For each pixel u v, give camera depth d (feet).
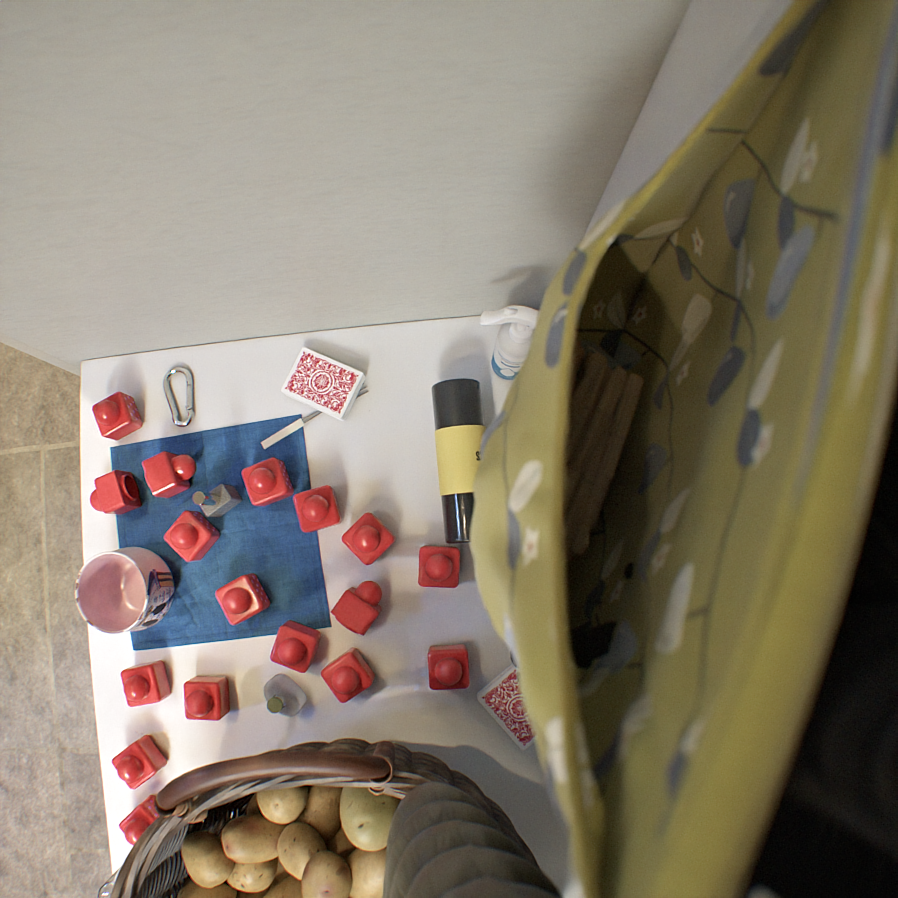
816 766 0.281
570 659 0.538
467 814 1.122
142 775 2.174
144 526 2.434
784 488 0.316
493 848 0.933
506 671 2.328
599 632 0.905
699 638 0.461
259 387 2.519
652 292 1.269
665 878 0.288
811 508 0.298
